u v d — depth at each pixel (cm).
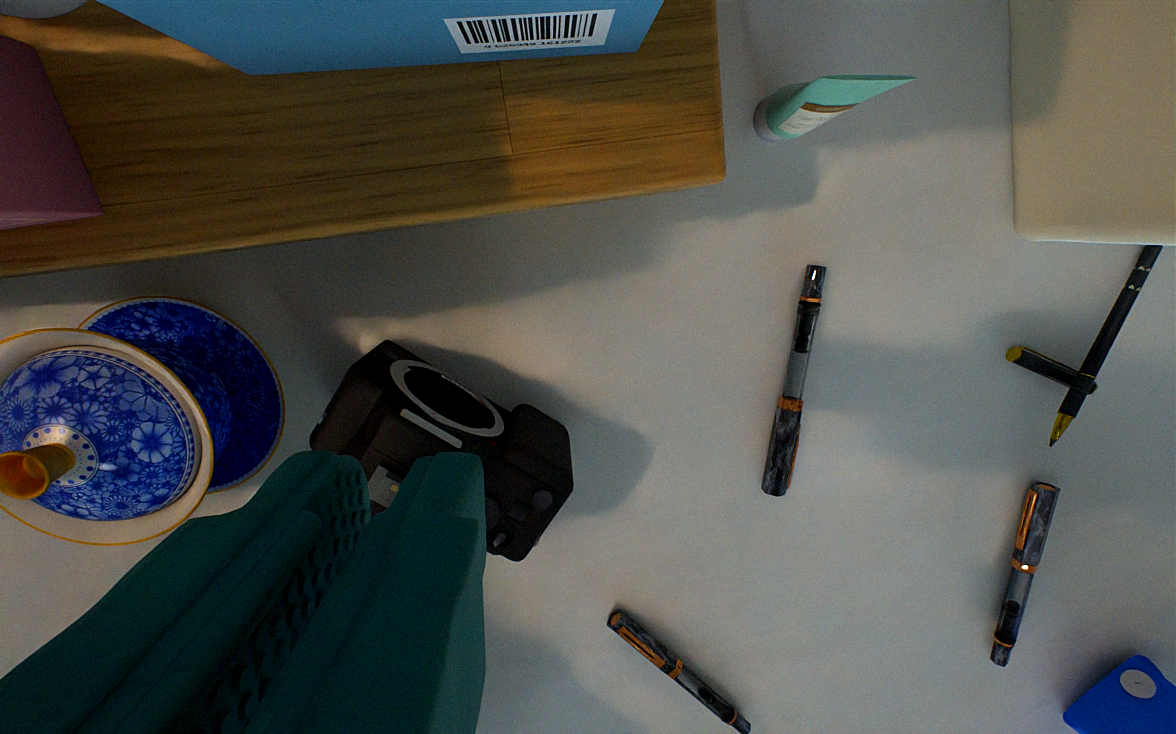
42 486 21.8
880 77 21.4
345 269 30.9
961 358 35.1
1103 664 42.6
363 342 32.1
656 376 33.9
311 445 26.6
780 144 30.9
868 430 36.0
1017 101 30.6
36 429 22.9
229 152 20.9
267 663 7.3
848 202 32.0
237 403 31.4
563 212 31.0
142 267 30.1
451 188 21.8
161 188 21.0
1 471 21.6
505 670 38.8
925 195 32.2
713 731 41.6
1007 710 43.2
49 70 19.8
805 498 36.9
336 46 17.7
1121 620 41.6
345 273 31.0
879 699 42.0
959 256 33.3
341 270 30.9
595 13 16.6
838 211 32.1
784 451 34.2
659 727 41.1
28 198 18.2
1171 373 36.5
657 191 22.8
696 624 39.0
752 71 29.8
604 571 37.3
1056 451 37.4
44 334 23.3
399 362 29.1
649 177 22.2
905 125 31.1
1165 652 42.7
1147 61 24.3
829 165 31.4
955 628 40.8
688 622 38.9
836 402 35.3
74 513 24.6
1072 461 37.7
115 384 23.5
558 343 32.9
